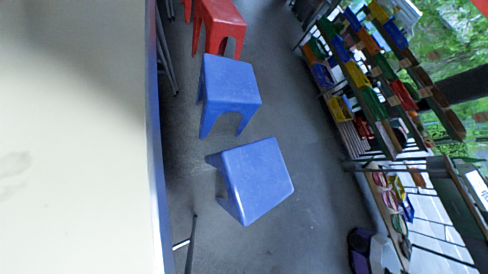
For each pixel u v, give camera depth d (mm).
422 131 1026
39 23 73
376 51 1245
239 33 706
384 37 1289
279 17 2177
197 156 739
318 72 1623
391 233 1106
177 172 662
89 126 70
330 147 1458
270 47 1603
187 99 828
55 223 53
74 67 75
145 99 90
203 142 783
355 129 1695
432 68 6334
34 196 52
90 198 61
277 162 447
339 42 1283
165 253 71
